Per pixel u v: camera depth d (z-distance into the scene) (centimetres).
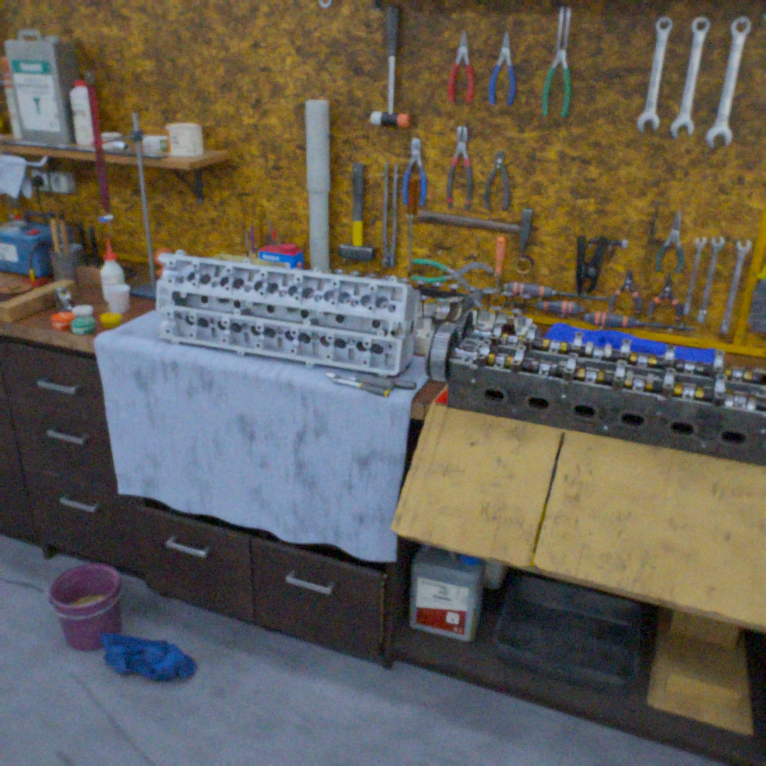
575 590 223.1
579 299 211.4
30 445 232.8
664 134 187.3
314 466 188.2
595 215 200.9
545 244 208.9
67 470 230.9
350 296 184.4
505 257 214.5
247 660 217.8
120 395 203.8
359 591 198.5
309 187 220.8
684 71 180.4
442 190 213.7
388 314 177.2
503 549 150.7
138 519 220.0
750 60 174.7
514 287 213.4
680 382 149.8
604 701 196.0
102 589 229.9
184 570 221.3
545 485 155.1
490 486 157.5
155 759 188.2
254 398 187.2
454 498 157.9
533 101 195.5
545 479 155.7
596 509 149.5
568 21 184.3
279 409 185.7
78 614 212.5
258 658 218.6
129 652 216.1
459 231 216.5
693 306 200.7
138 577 247.9
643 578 140.8
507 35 190.7
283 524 198.8
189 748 191.3
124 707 202.2
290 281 185.4
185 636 225.8
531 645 212.7
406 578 214.1
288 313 189.7
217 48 222.0
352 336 180.9
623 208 197.6
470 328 173.2
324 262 230.3
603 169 195.7
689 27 176.6
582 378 154.4
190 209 247.5
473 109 201.9
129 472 214.3
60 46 229.7
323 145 215.1
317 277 183.9
